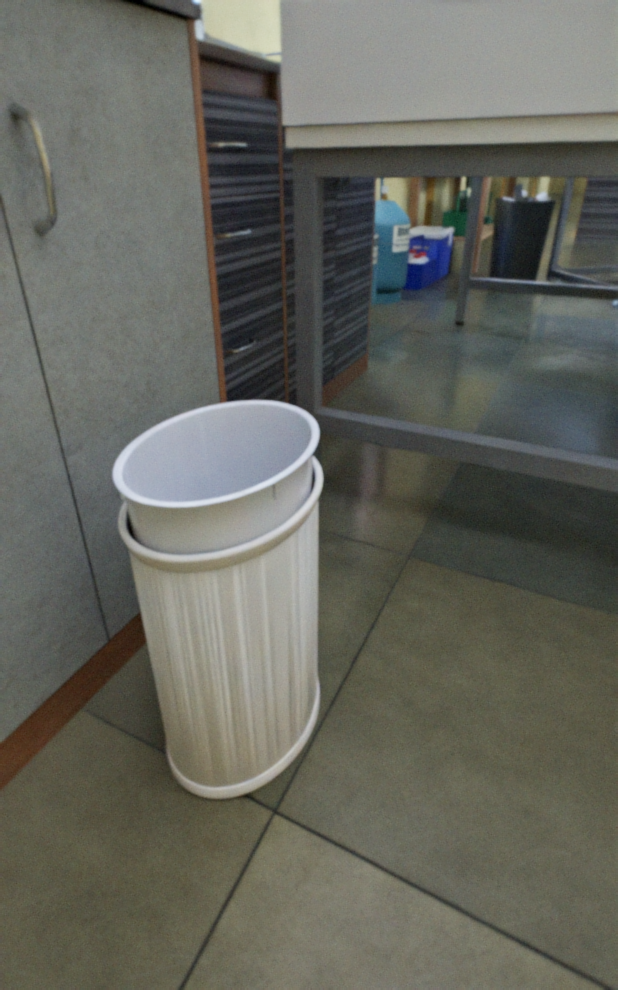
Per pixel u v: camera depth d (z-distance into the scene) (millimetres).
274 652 658
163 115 756
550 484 1438
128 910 626
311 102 981
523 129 866
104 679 895
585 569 1139
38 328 650
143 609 620
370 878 652
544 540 1227
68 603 784
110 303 740
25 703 751
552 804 724
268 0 2164
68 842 690
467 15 832
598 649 952
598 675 904
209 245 903
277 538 580
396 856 672
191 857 674
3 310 606
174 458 703
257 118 1227
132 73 696
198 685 633
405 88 908
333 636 986
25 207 605
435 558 1176
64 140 630
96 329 728
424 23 860
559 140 852
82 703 859
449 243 3894
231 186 1193
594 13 769
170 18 733
